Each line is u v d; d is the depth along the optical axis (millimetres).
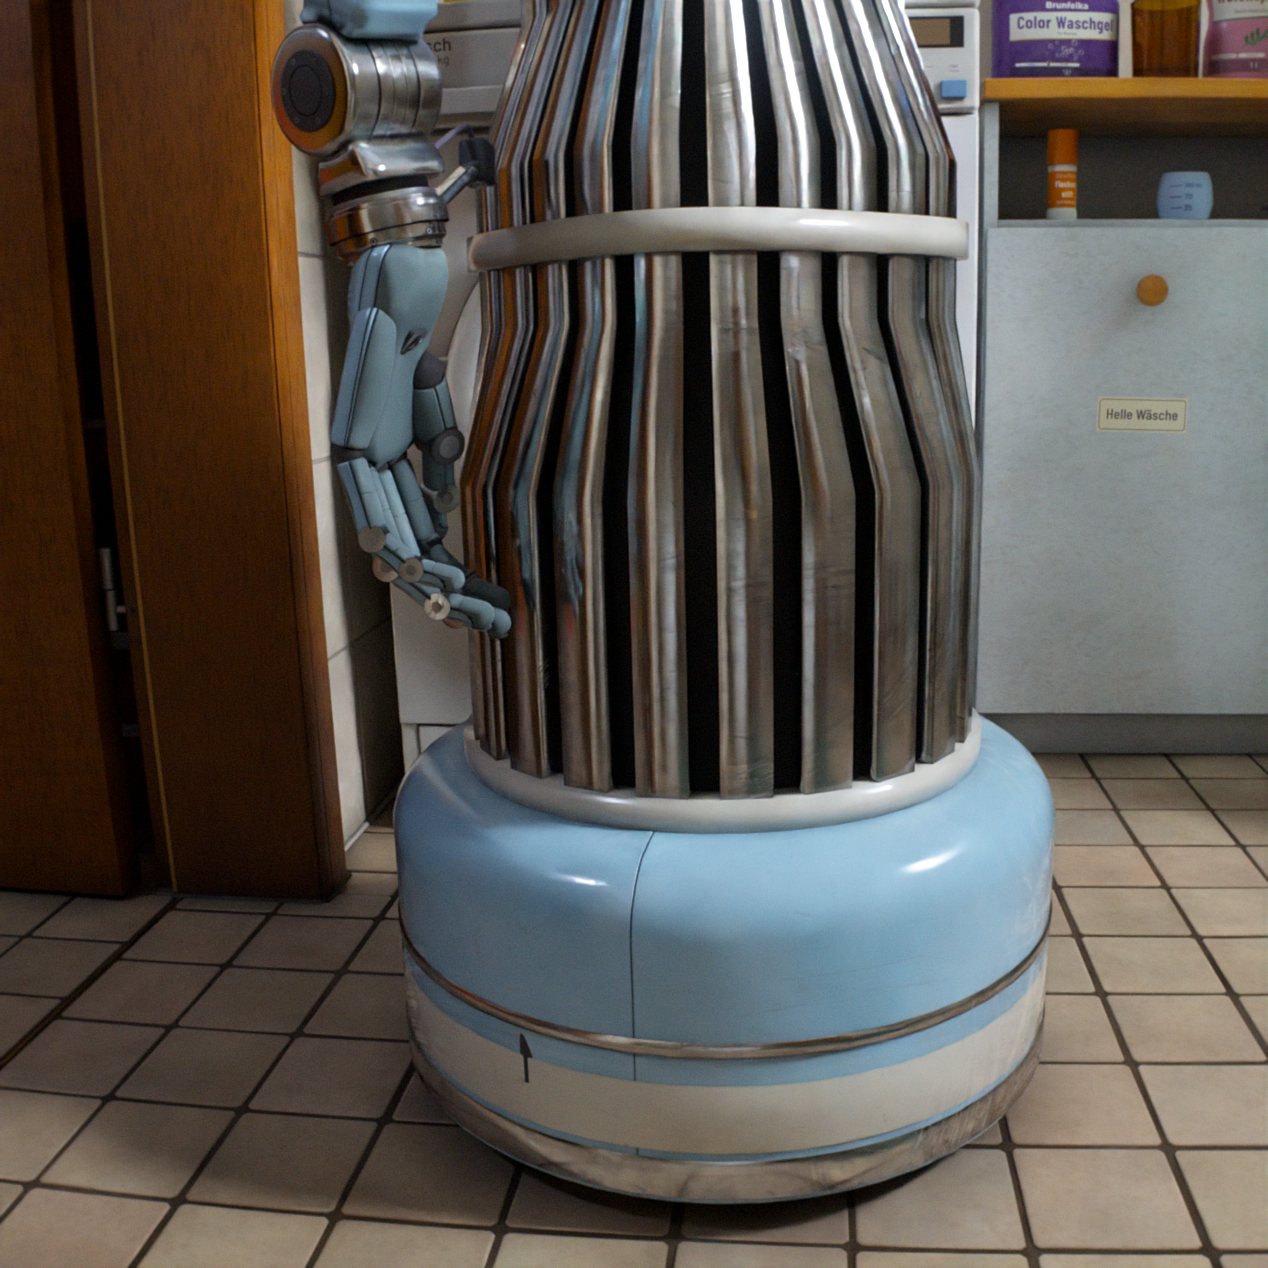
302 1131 879
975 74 1172
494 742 839
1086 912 1183
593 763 776
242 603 1187
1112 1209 771
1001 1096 818
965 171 1199
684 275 732
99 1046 989
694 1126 744
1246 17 1443
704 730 772
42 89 1087
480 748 868
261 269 1112
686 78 719
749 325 718
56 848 1250
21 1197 802
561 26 771
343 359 1374
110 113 1095
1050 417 1489
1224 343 1445
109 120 1096
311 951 1148
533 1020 763
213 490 1165
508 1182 822
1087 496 1505
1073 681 1558
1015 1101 838
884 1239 757
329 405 1334
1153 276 1409
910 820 773
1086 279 1448
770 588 731
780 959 718
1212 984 1039
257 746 1219
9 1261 739
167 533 1180
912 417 775
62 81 1289
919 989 749
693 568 751
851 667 754
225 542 1175
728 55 700
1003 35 1459
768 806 754
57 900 1258
